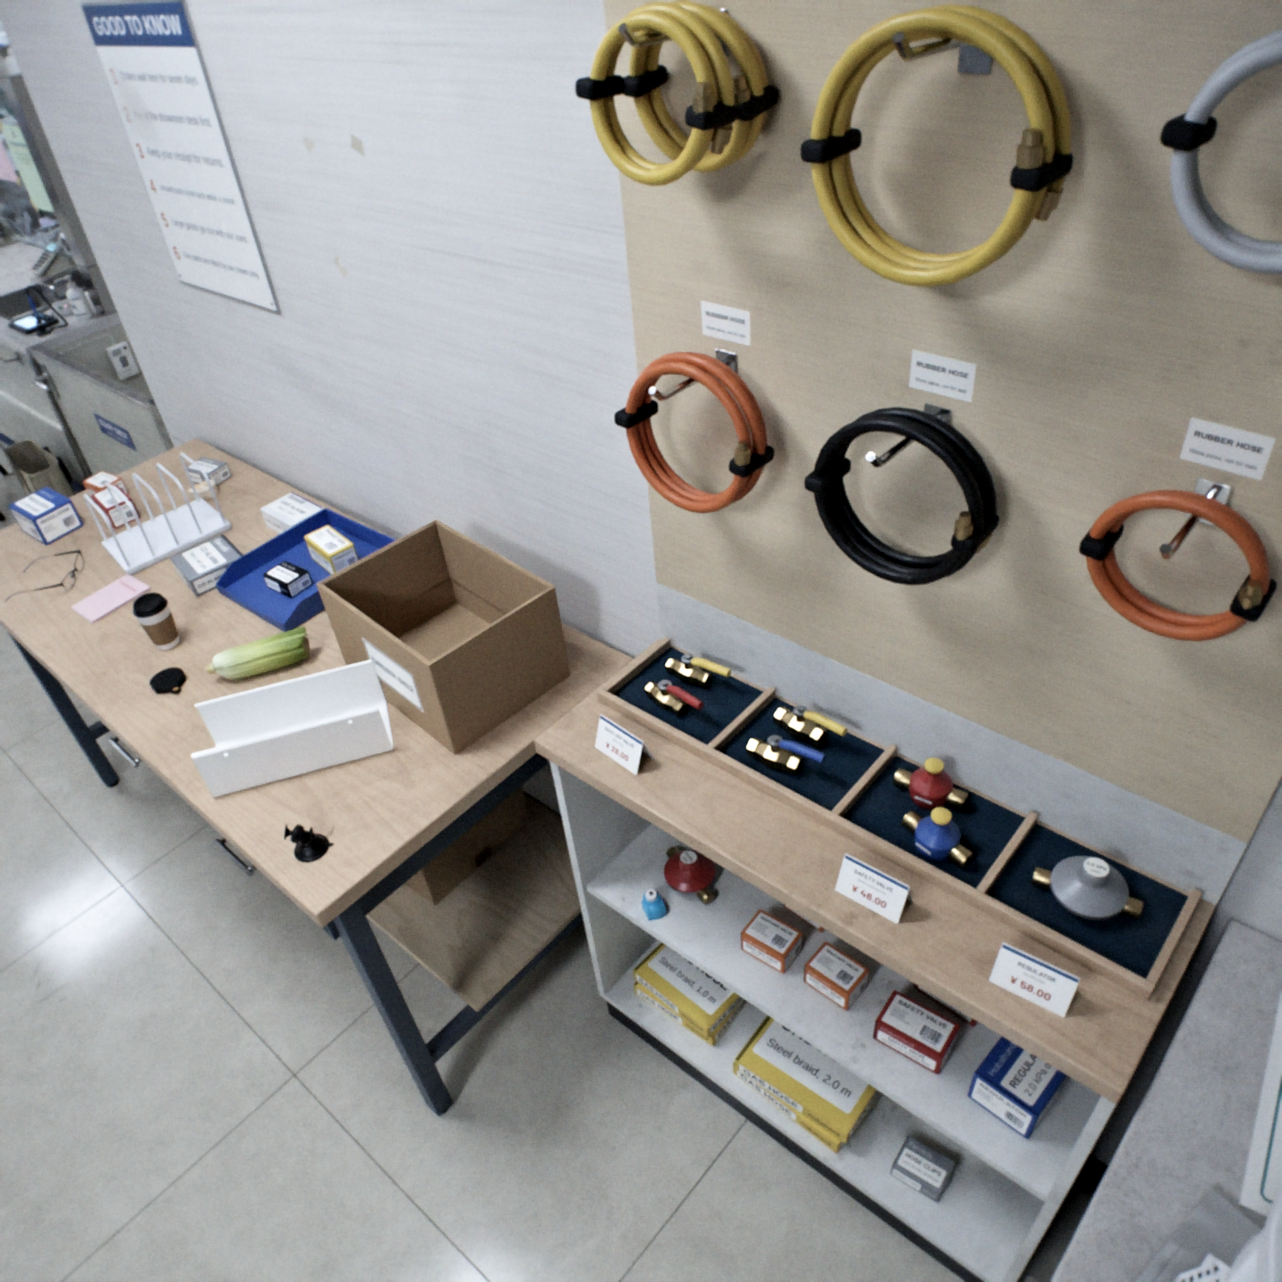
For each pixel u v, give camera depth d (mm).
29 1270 1772
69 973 2285
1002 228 833
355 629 1659
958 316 1008
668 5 937
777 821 1357
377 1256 1760
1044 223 899
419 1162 1889
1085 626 1108
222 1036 2131
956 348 1029
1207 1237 924
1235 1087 1048
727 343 1234
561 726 1539
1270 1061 1061
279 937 2323
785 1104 1766
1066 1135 1367
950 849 1259
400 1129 1943
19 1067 2103
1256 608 886
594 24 1126
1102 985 1126
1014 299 958
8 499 4177
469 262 1512
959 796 1326
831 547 1306
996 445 1060
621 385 1436
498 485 1801
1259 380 848
